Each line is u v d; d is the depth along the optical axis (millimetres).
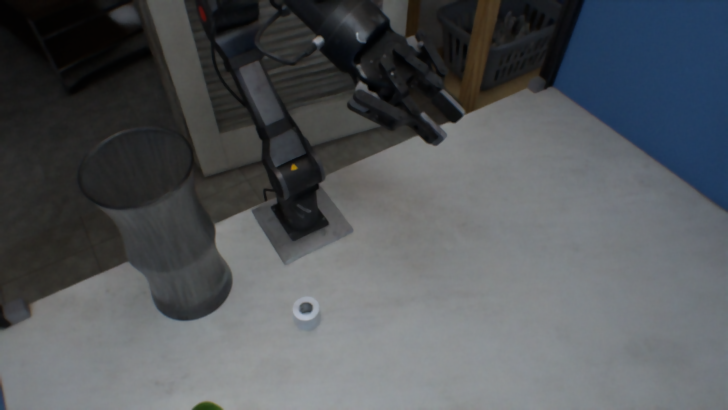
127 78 2652
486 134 1131
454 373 784
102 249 1962
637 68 1032
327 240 932
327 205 986
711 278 895
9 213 2073
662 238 950
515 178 1047
